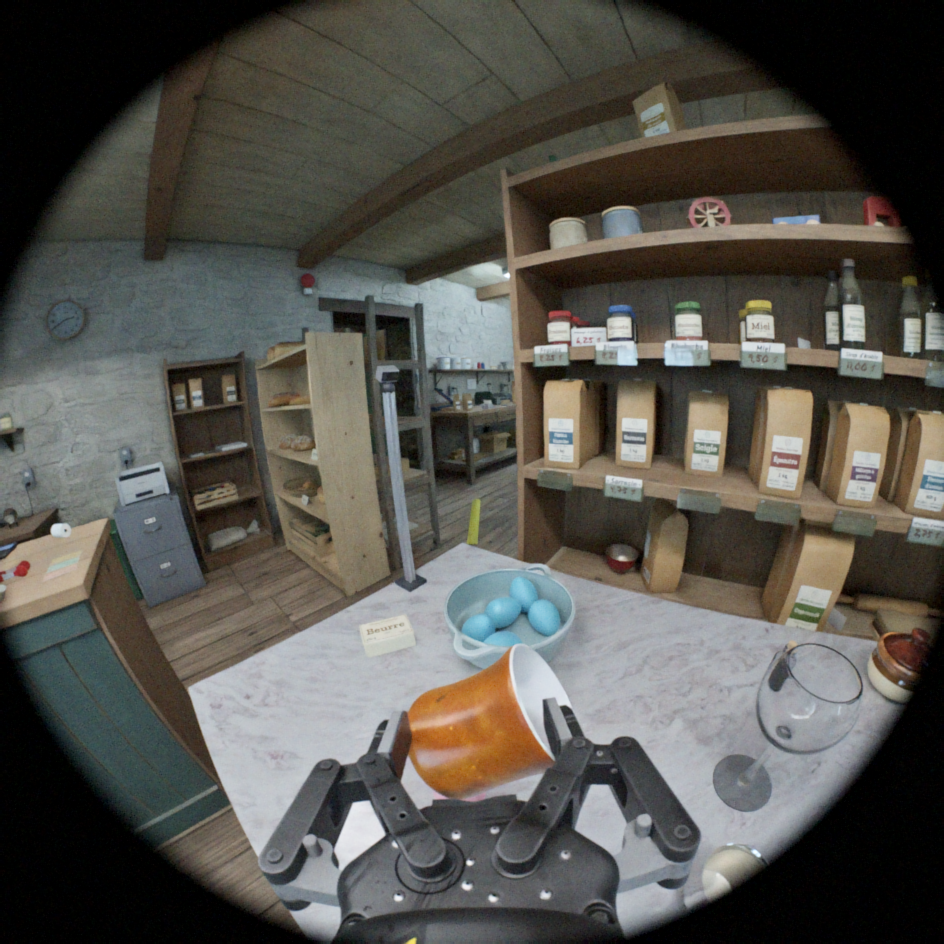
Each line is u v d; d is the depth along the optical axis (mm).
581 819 251
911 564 453
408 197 1777
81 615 395
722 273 687
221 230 1881
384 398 695
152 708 510
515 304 824
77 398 1407
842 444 443
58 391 1283
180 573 1747
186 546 1786
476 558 925
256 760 316
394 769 111
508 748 125
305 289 2736
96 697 395
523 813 71
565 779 83
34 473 1187
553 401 848
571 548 1238
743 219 607
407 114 1153
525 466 927
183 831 461
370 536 2003
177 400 1876
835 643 373
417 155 1533
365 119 1144
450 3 528
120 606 615
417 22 603
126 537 1449
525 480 947
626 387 810
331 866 55
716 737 309
